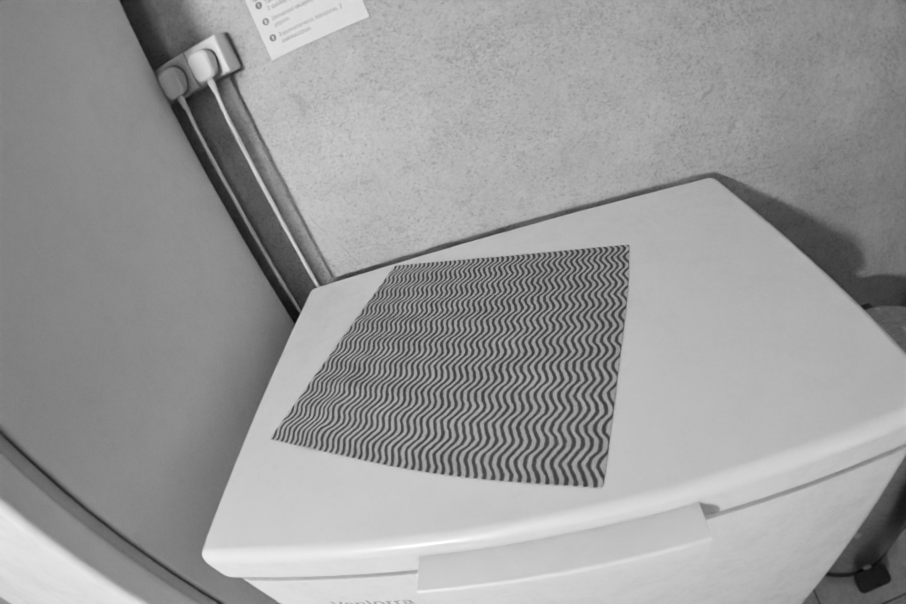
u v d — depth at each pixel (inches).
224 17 24.35
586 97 27.62
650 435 14.55
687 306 18.77
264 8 24.19
